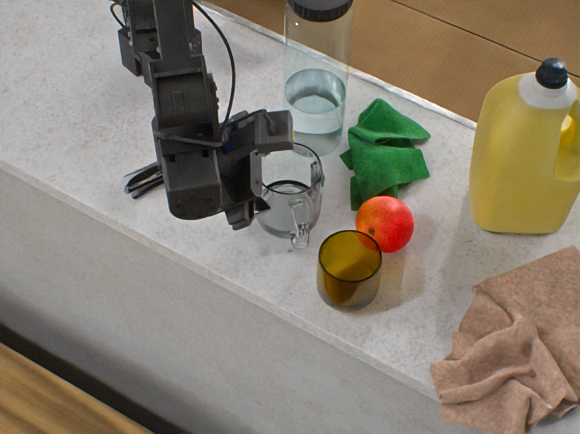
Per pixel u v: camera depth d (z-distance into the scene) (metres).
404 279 1.455
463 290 1.447
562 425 1.339
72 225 1.591
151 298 1.621
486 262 1.473
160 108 1.256
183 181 1.284
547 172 1.377
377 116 1.585
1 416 1.671
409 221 1.439
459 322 1.419
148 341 1.734
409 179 1.532
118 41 1.693
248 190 1.376
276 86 1.647
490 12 1.964
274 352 1.532
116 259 1.592
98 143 1.577
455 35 1.928
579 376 1.362
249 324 1.514
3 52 1.674
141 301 1.646
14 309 1.944
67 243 1.642
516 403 1.322
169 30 1.255
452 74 1.876
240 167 1.387
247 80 1.652
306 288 1.444
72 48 1.682
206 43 1.694
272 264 1.464
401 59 1.893
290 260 1.468
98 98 1.625
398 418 1.474
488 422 1.333
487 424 1.332
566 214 1.458
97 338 1.836
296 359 1.512
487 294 1.437
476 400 1.350
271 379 1.596
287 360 1.528
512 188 1.404
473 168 1.465
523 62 1.894
